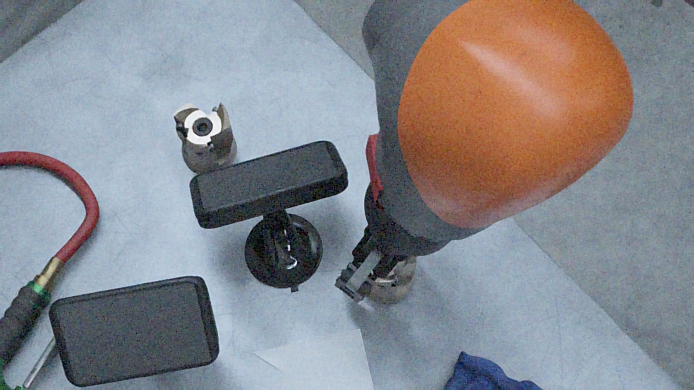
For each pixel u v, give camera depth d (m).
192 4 1.061
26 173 1.028
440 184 0.649
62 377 0.973
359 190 0.996
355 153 1.006
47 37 1.064
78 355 0.896
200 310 0.883
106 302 0.879
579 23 0.602
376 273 0.885
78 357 0.897
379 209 0.792
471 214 0.669
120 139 1.029
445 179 0.640
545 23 0.597
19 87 1.053
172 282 0.873
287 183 0.894
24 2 2.135
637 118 1.967
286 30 1.045
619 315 1.876
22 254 1.007
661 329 1.863
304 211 0.995
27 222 1.015
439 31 0.613
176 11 1.060
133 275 0.992
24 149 1.035
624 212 1.923
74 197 1.017
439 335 0.954
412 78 0.624
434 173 0.643
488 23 0.602
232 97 1.031
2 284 1.001
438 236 0.746
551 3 0.610
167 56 1.048
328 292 0.973
